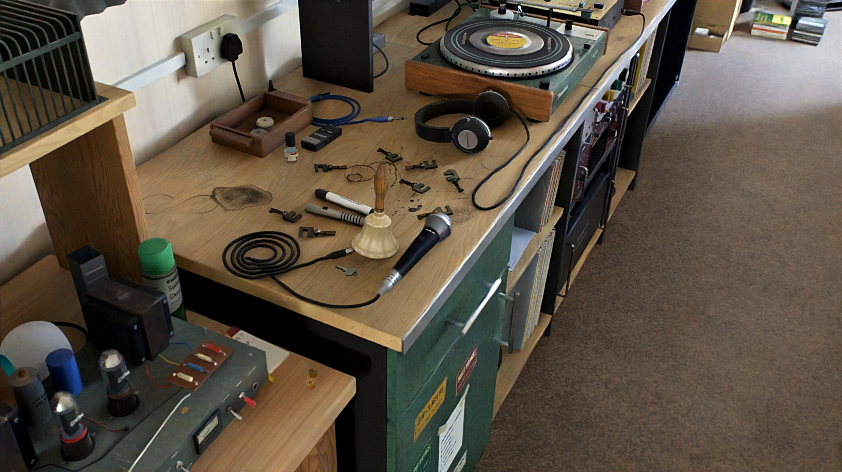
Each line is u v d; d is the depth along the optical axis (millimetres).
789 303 2583
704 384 2281
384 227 1334
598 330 2459
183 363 1113
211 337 1175
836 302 2591
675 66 3733
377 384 1284
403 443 1383
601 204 2675
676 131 3538
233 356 1144
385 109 1809
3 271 1395
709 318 2515
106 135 1155
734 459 2066
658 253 2792
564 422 2156
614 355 2371
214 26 1657
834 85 3961
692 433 2133
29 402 1008
